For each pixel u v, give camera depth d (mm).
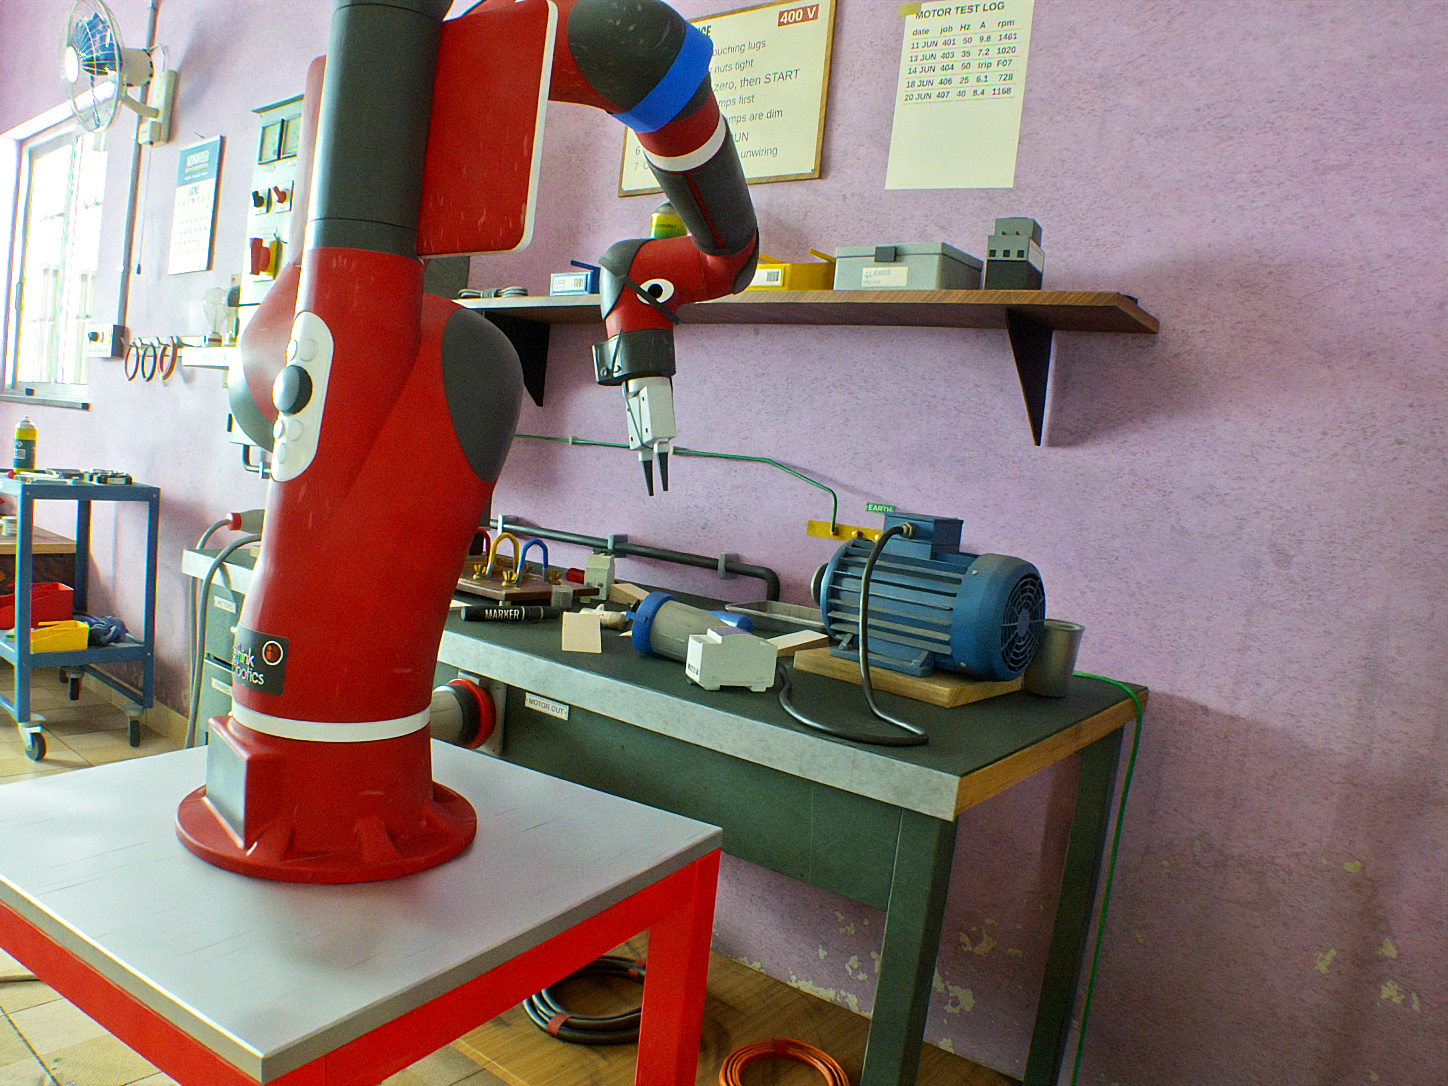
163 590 3115
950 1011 1527
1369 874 1178
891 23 1557
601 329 1940
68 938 518
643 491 1883
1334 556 1204
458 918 597
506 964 586
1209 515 1297
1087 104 1376
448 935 574
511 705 1221
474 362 698
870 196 1590
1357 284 1178
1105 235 1369
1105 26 1354
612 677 1095
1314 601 1219
